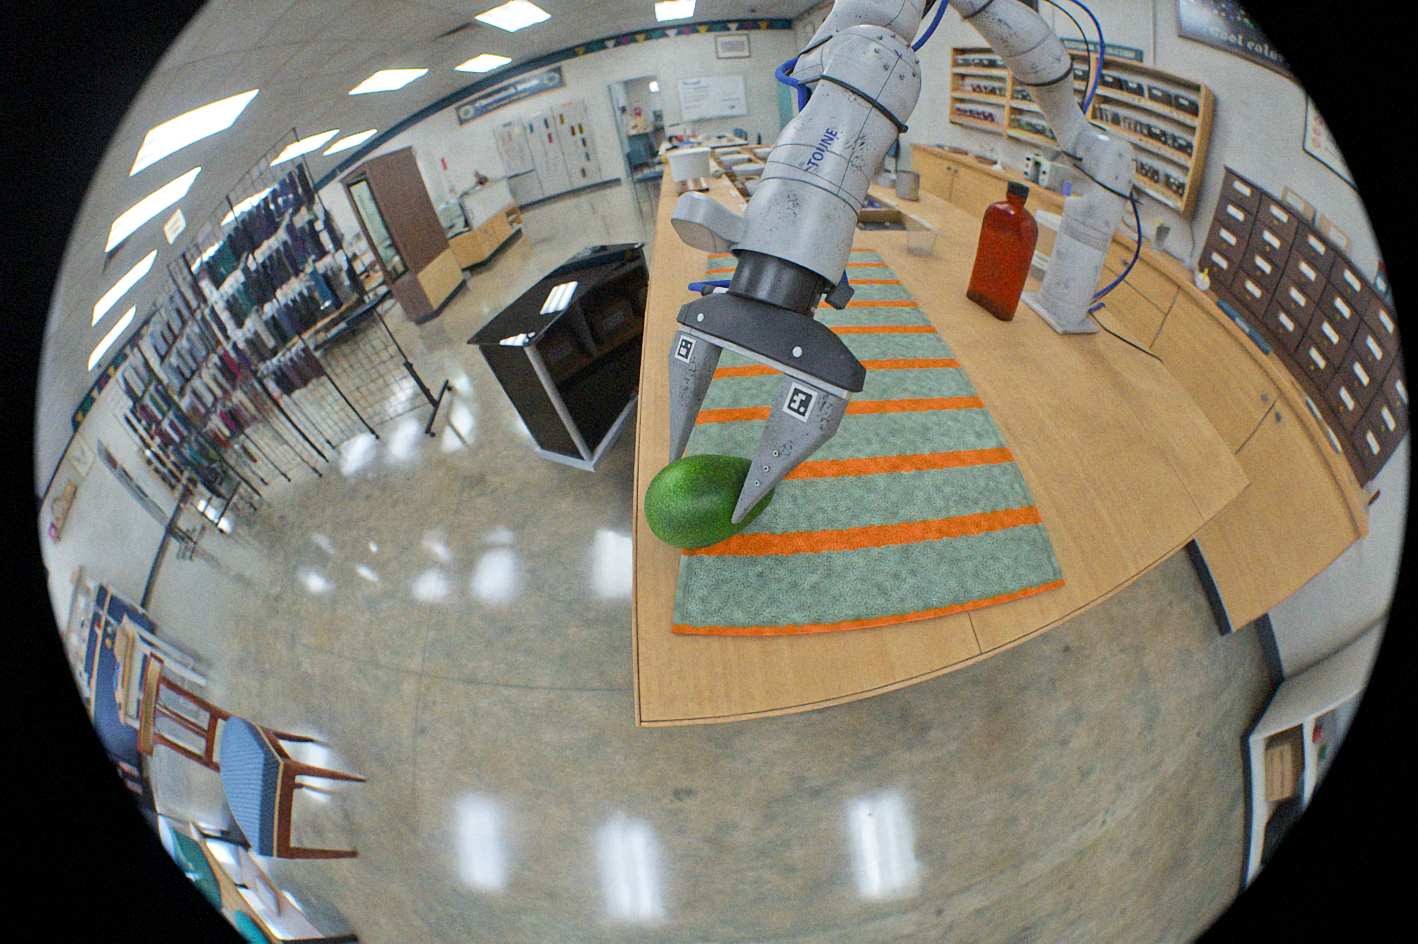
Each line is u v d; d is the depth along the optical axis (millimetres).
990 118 1701
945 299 529
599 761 848
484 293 3224
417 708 919
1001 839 511
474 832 644
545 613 1172
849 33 140
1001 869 439
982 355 433
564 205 5572
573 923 465
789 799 745
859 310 511
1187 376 802
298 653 989
